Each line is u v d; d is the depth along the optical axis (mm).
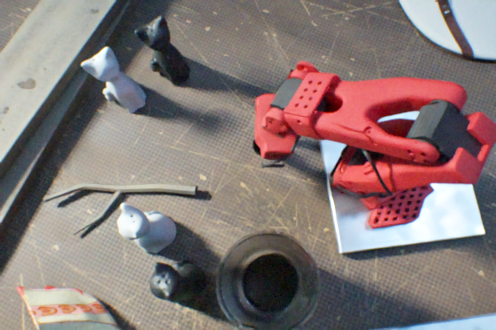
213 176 562
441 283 518
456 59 597
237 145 573
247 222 545
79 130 586
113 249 541
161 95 596
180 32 622
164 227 508
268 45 612
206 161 568
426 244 531
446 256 526
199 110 588
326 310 514
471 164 300
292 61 604
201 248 538
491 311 508
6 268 538
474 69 592
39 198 561
